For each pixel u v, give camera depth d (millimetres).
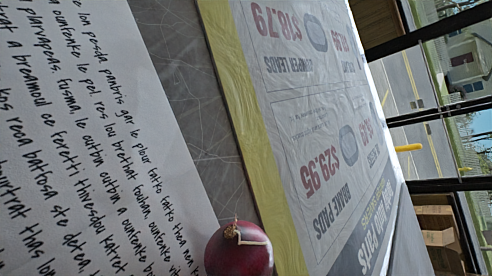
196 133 106
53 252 62
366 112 316
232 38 136
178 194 92
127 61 88
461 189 3081
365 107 318
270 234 126
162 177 89
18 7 68
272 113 149
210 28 126
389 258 274
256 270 79
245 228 87
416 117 3151
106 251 71
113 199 75
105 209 73
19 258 57
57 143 67
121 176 78
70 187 68
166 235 85
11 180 59
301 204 151
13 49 65
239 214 115
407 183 3455
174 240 87
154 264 80
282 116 156
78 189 69
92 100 77
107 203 74
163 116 95
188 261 89
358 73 332
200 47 120
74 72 75
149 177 85
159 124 92
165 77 100
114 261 72
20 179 60
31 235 60
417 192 3386
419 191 3367
